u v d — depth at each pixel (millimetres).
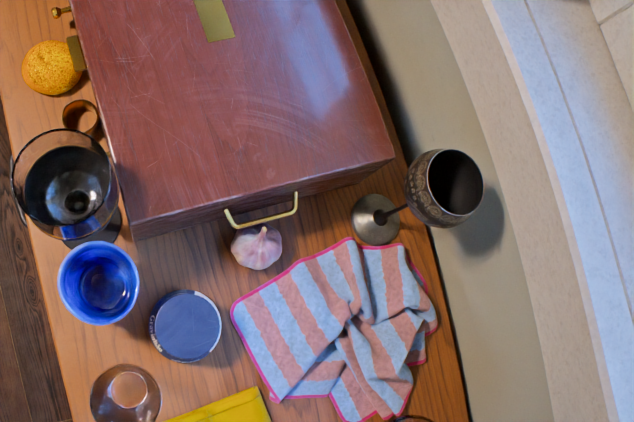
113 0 569
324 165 545
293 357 633
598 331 360
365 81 553
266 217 603
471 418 660
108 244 585
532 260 459
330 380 635
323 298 631
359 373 627
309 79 554
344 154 546
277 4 564
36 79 664
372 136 547
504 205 508
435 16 531
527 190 444
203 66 559
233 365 652
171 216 558
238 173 547
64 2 703
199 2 565
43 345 1518
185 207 545
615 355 357
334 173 549
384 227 646
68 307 580
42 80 662
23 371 1512
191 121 553
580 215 369
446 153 492
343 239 644
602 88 379
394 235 655
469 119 531
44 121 687
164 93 557
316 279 643
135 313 661
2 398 1507
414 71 614
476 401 641
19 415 1501
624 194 370
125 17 567
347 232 663
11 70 696
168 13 566
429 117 612
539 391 502
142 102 557
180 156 550
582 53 382
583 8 386
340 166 545
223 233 667
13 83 694
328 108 551
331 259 656
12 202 1558
